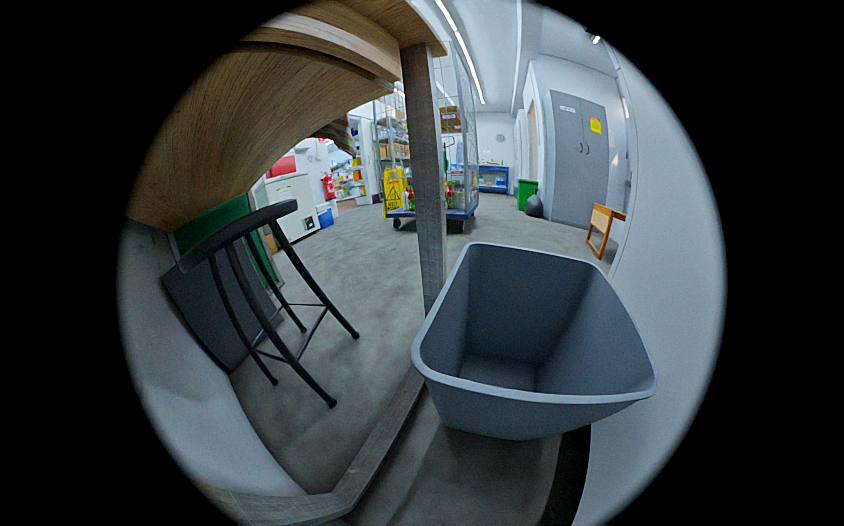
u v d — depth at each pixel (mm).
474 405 125
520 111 1960
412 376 385
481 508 113
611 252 955
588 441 152
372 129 2740
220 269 321
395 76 125
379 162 1168
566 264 239
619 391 80
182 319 184
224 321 342
